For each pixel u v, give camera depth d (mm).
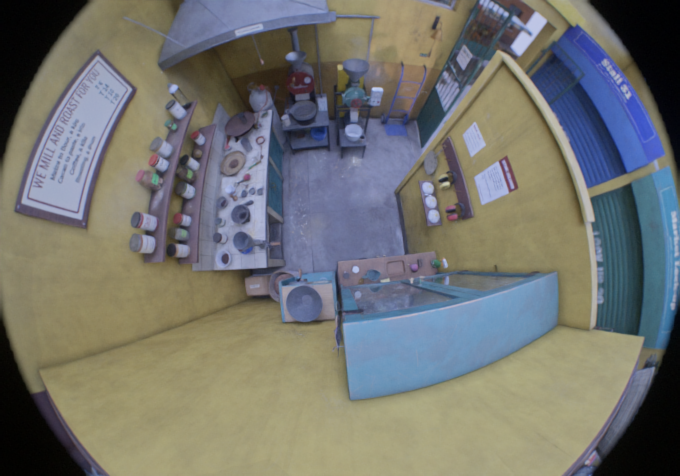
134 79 480
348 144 2280
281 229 2407
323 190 2535
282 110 2396
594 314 268
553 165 432
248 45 1250
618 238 641
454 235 1277
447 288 693
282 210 2486
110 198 534
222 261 1495
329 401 403
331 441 260
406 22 1101
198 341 767
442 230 1447
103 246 495
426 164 1509
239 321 1197
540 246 554
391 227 2458
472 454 151
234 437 242
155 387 325
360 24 1173
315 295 1131
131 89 483
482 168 883
